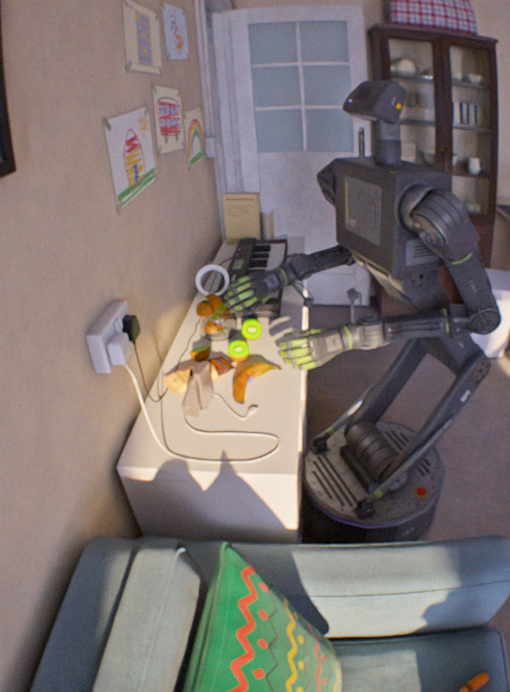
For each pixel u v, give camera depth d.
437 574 0.788
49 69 0.626
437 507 1.629
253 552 0.894
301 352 1.099
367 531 1.347
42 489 0.670
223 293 1.473
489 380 2.279
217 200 2.063
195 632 0.585
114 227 0.967
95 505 0.856
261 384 1.149
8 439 0.590
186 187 1.539
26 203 0.626
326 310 3.093
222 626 0.536
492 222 2.487
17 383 0.622
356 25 2.153
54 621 0.638
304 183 2.753
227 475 0.903
